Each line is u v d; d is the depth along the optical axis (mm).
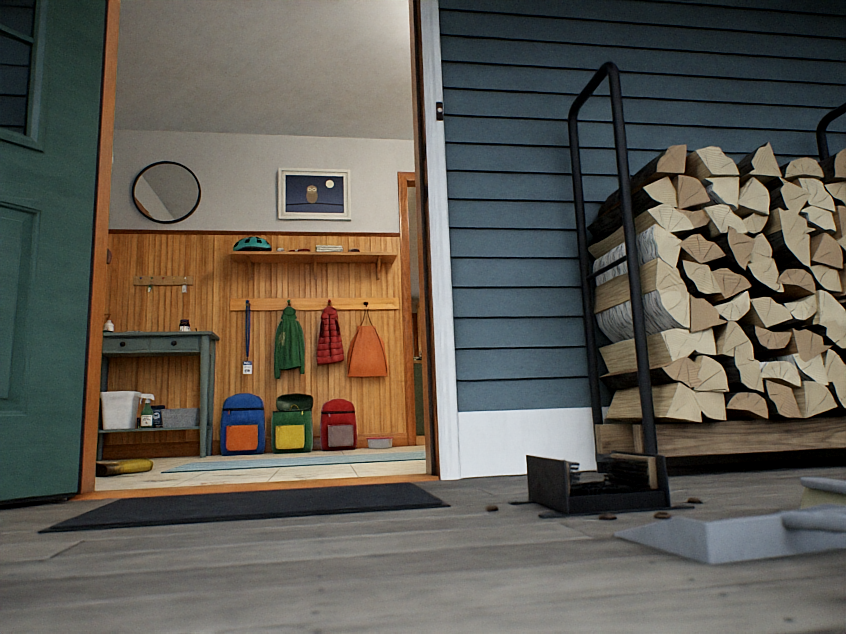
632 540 874
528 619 558
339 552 878
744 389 1689
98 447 4031
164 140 4557
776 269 1739
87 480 1810
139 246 4381
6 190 1629
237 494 1584
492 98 2148
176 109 4271
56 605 668
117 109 4240
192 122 4460
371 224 4700
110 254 2222
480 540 925
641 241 1753
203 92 4068
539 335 2018
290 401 4297
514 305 2023
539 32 2222
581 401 2000
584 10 2270
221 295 4413
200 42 3540
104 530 1155
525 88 2169
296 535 1026
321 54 3699
